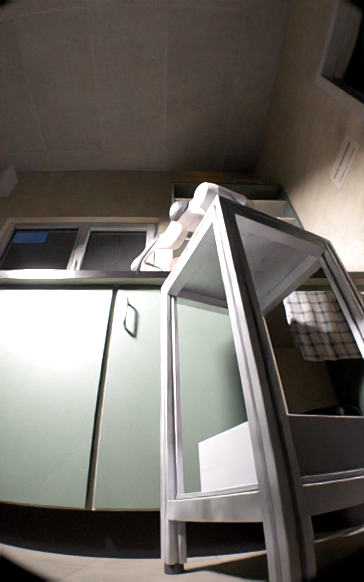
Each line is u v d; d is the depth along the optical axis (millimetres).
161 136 2656
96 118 2498
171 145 2727
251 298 497
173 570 463
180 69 2224
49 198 2527
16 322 1011
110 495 685
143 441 779
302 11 1676
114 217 2383
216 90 2358
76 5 1816
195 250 758
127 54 2119
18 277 1097
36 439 762
